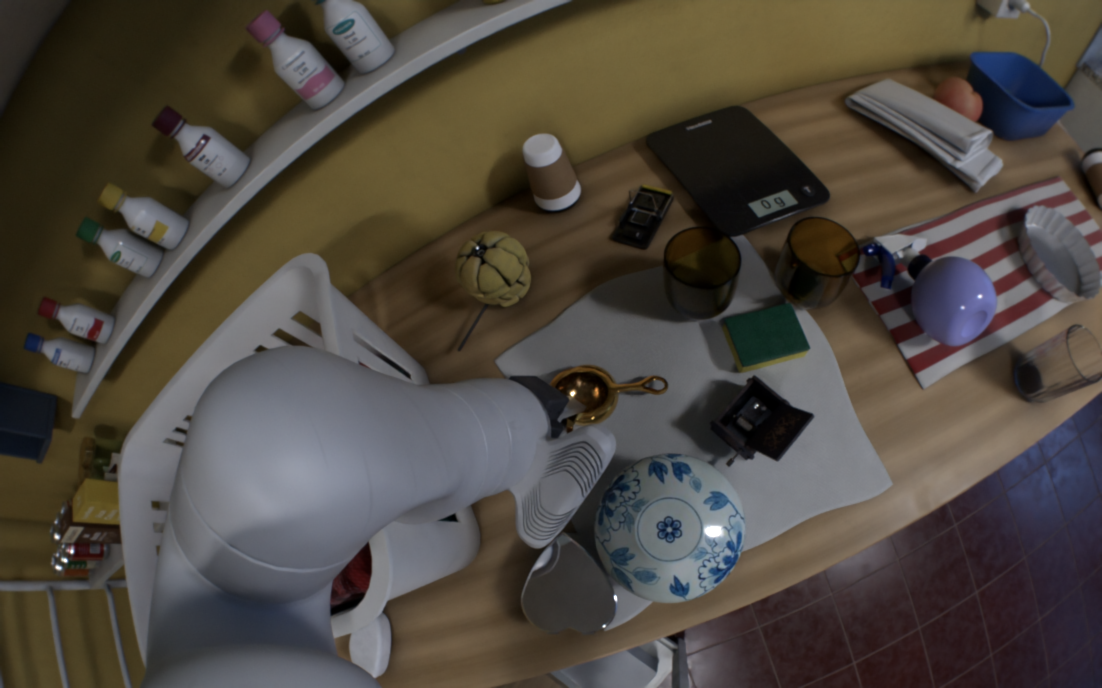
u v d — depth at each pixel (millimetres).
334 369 113
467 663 458
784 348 384
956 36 294
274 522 89
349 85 269
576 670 1041
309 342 436
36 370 362
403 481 118
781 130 437
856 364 380
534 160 420
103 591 795
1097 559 727
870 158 394
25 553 595
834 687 1028
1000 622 862
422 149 419
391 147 399
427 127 392
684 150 455
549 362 483
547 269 504
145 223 273
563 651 429
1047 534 837
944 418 340
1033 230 300
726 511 320
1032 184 300
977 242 335
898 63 375
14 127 123
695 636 1191
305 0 201
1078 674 679
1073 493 808
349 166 399
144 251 307
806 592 1110
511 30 304
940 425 341
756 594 381
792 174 408
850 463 370
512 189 532
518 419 234
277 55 210
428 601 484
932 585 977
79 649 652
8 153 136
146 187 281
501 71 351
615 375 458
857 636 1035
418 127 387
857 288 387
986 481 954
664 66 386
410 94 343
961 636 909
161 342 486
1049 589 802
